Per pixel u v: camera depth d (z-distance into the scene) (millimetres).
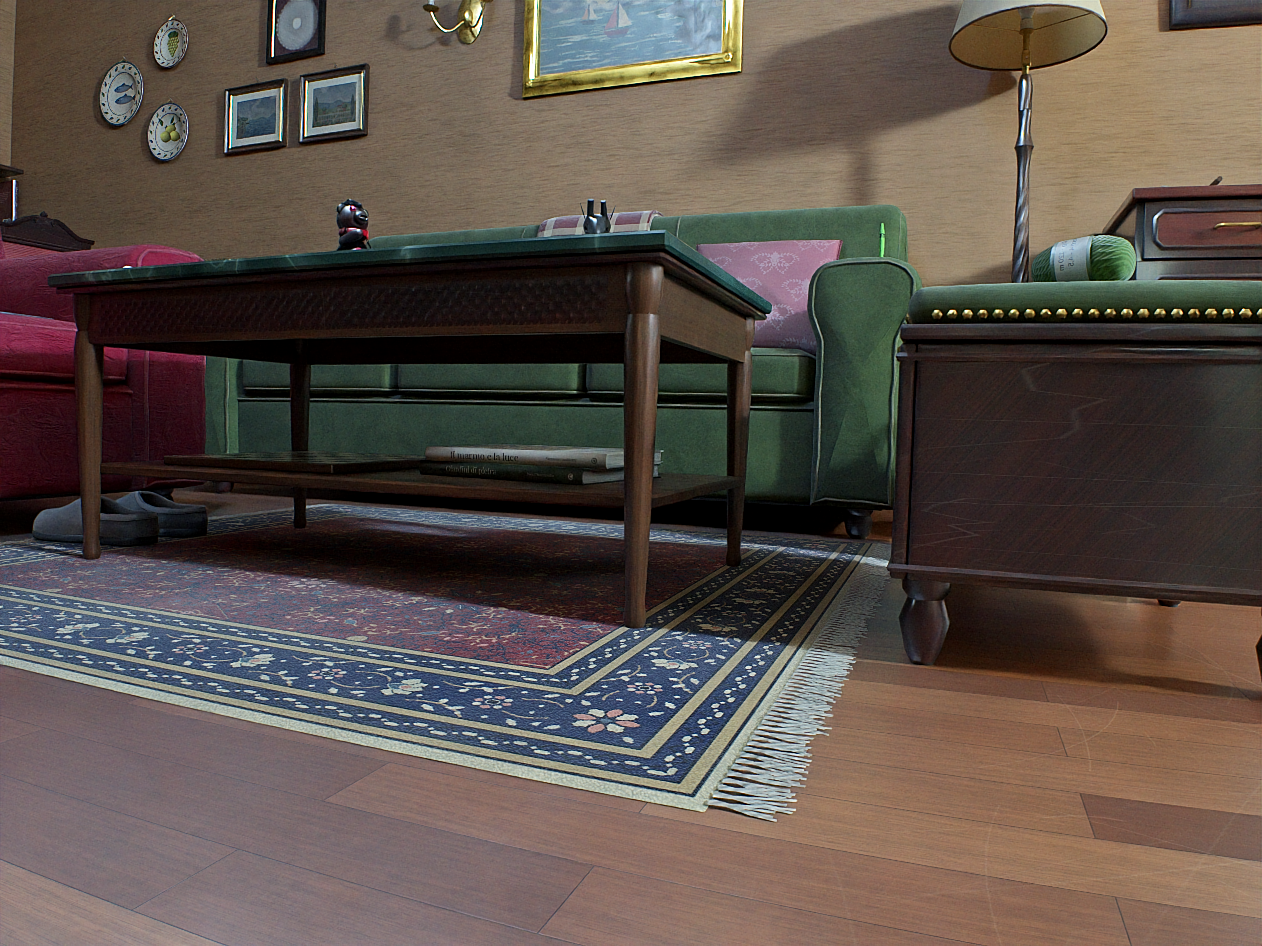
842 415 1755
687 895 422
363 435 2220
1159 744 636
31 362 1505
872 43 2622
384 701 687
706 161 2832
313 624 931
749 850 469
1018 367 785
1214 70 2294
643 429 938
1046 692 766
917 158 2595
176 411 1796
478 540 1616
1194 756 611
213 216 3610
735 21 2743
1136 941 381
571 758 582
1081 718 696
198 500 2235
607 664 814
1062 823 504
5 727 602
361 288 1063
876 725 675
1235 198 1938
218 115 3576
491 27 3089
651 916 402
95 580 1123
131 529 1409
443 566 1323
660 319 968
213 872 424
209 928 376
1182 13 2286
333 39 3343
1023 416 786
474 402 2096
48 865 419
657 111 2882
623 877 438
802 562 1455
